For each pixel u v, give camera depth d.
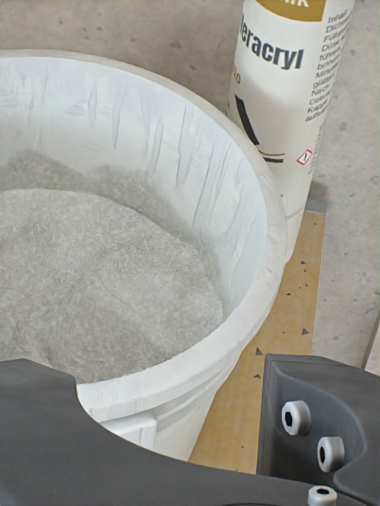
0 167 0.655
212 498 0.194
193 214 0.636
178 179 0.635
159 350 0.602
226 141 0.599
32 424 0.216
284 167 0.667
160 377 0.503
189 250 0.642
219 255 0.624
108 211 0.664
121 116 0.633
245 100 0.645
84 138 0.647
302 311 0.710
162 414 0.530
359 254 0.819
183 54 0.729
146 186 0.649
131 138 0.639
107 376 0.608
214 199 0.619
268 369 0.272
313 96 0.636
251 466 0.642
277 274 0.545
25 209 0.663
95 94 0.630
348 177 0.775
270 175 0.583
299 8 0.596
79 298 0.617
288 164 0.666
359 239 0.810
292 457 0.252
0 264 0.641
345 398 0.235
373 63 0.714
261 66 0.626
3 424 0.216
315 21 0.601
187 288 0.627
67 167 0.659
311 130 0.655
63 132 0.646
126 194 0.660
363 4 0.689
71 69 0.623
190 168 0.626
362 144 0.756
